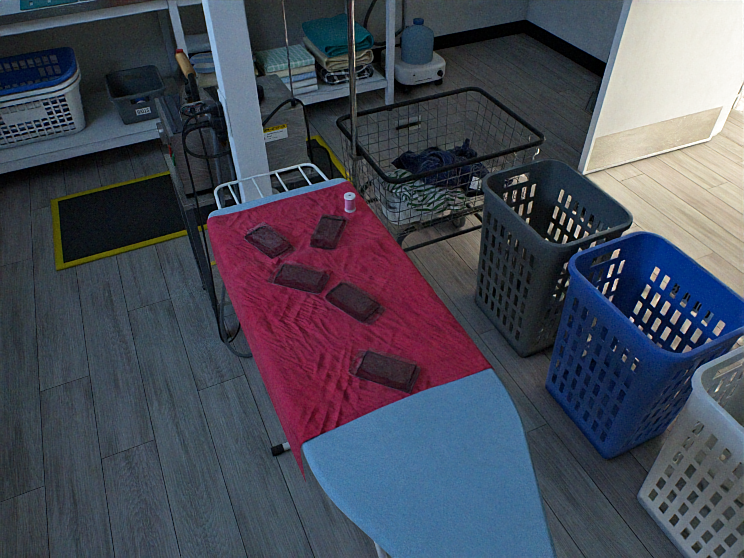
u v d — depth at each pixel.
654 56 2.697
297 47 3.393
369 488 0.899
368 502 0.882
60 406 2.053
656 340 1.880
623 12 2.497
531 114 3.556
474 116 3.545
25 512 1.771
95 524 1.743
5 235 2.764
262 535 1.715
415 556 0.823
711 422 1.365
